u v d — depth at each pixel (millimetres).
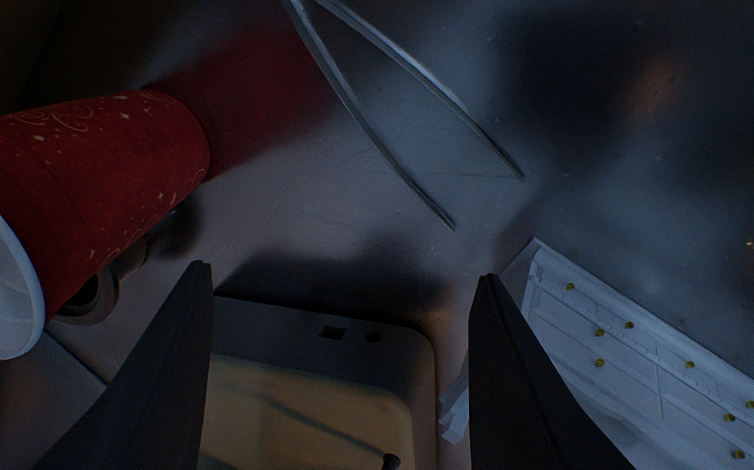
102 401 67
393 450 239
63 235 175
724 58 174
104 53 249
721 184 192
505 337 84
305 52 217
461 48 197
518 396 78
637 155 196
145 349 74
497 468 85
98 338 357
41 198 170
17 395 340
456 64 201
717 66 176
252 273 285
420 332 267
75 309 291
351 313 276
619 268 218
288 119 234
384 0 198
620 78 186
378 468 250
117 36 242
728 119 182
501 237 228
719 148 186
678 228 203
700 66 177
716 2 168
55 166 179
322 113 228
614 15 178
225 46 227
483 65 198
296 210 256
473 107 206
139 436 64
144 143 214
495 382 86
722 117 182
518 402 78
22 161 171
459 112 205
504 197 219
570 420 72
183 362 78
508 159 211
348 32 208
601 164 201
